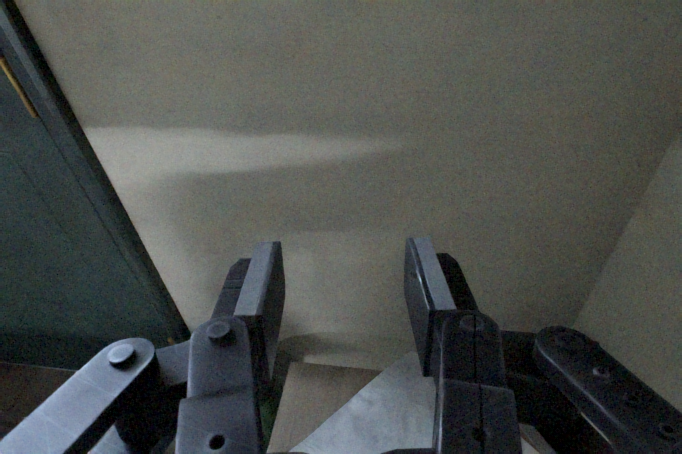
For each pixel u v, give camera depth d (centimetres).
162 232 89.1
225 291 11.5
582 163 64.5
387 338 104.2
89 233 92.7
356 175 72.0
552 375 8.6
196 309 107.4
